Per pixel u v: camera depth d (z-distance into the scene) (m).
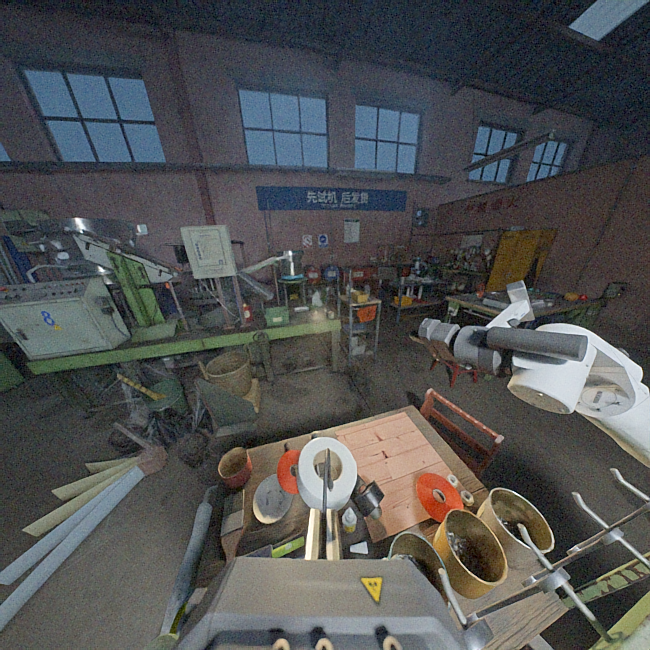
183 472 1.191
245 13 2.602
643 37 2.965
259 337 1.652
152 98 2.837
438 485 0.442
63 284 1.288
